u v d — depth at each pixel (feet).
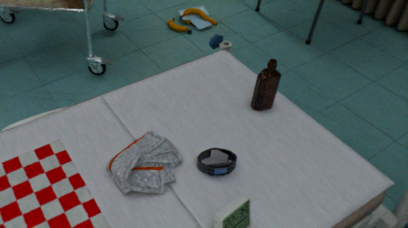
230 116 3.607
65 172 3.115
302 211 2.873
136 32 8.187
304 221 2.812
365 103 6.594
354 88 6.885
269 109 3.680
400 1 8.062
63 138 3.390
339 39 8.038
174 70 4.115
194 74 4.067
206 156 3.217
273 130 3.479
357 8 8.918
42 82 6.952
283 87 6.891
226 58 4.276
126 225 2.778
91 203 2.902
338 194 2.984
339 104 6.573
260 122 3.552
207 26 8.249
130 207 2.888
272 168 3.164
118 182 2.995
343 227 2.809
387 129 6.147
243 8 8.970
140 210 2.870
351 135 6.047
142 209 2.876
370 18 8.673
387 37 8.107
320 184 3.051
